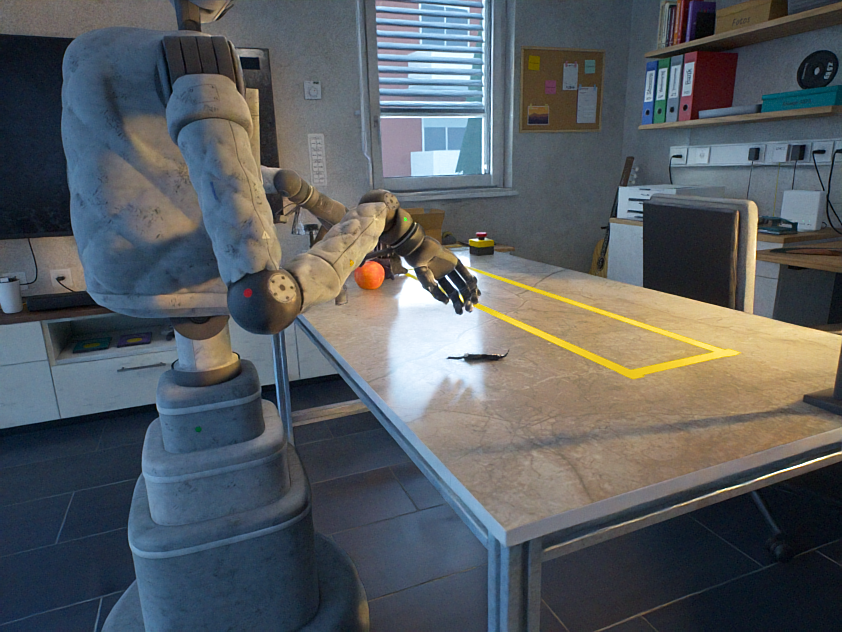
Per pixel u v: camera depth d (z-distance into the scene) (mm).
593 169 3697
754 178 2911
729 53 2885
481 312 1311
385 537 1712
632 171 3682
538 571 584
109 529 1796
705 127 3141
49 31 2491
